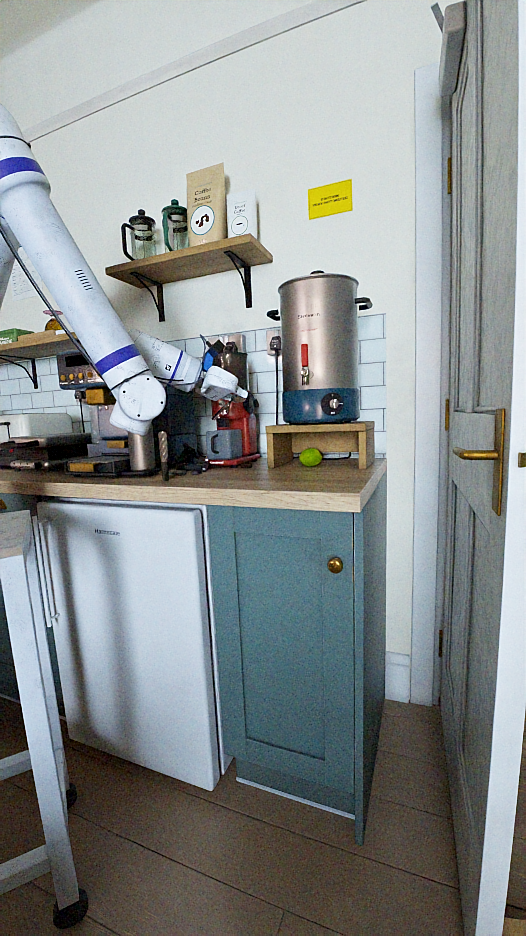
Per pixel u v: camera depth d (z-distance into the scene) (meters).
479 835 0.666
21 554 0.690
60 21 1.552
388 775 1.146
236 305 1.477
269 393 1.472
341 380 1.104
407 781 1.123
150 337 0.990
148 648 1.076
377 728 1.231
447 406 1.252
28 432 1.523
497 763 0.603
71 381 1.141
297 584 0.921
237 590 0.978
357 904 0.833
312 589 0.908
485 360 0.763
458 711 0.959
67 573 1.153
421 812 1.029
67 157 1.663
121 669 1.129
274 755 1.009
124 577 1.070
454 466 1.119
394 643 1.441
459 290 1.094
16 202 0.726
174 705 1.073
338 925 0.797
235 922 0.810
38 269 0.775
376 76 1.192
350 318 1.101
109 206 1.620
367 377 1.333
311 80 1.263
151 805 1.082
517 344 0.515
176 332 1.589
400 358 1.292
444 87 0.998
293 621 0.939
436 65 1.115
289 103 1.299
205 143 1.428
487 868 0.634
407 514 1.357
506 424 0.554
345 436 1.293
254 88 1.334
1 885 0.726
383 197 1.239
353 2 1.176
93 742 1.228
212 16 1.348
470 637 0.895
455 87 0.999
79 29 1.552
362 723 0.902
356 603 0.865
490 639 0.635
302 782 1.067
